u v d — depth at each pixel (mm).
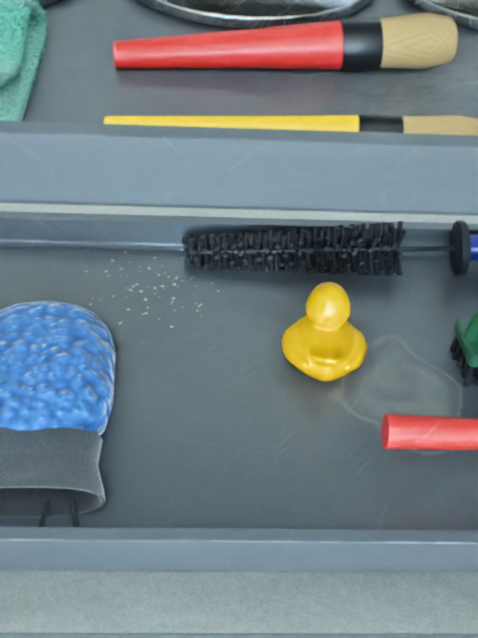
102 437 798
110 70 574
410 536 699
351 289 963
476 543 698
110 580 856
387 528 743
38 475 717
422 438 727
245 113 543
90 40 603
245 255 961
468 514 758
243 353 884
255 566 711
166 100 550
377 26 568
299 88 569
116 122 511
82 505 736
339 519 748
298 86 571
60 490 749
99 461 779
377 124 507
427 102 564
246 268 980
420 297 959
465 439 730
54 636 813
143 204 484
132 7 643
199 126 510
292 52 568
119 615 831
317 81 577
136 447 792
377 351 896
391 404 845
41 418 759
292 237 997
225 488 765
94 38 605
